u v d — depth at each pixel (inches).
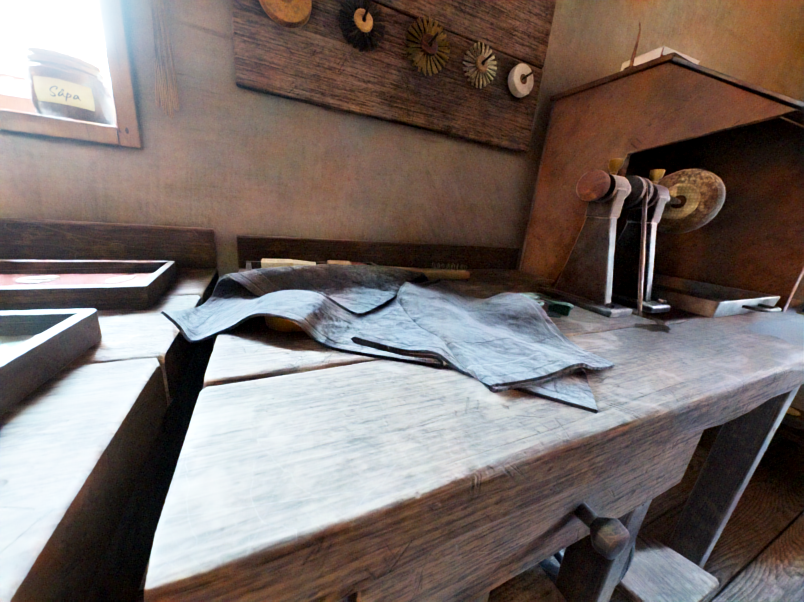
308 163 25.28
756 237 27.95
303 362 10.90
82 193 20.23
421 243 30.75
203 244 22.92
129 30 18.94
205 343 22.25
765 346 17.08
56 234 19.45
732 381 12.46
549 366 11.02
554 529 10.64
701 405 11.05
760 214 27.68
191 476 6.05
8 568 4.37
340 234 28.12
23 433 6.71
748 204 28.33
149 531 10.88
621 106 25.80
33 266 16.78
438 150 29.64
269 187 24.62
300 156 24.88
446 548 8.16
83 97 20.40
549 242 32.79
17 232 18.71
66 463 6.09
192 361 18.17
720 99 20.28
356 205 27.94
